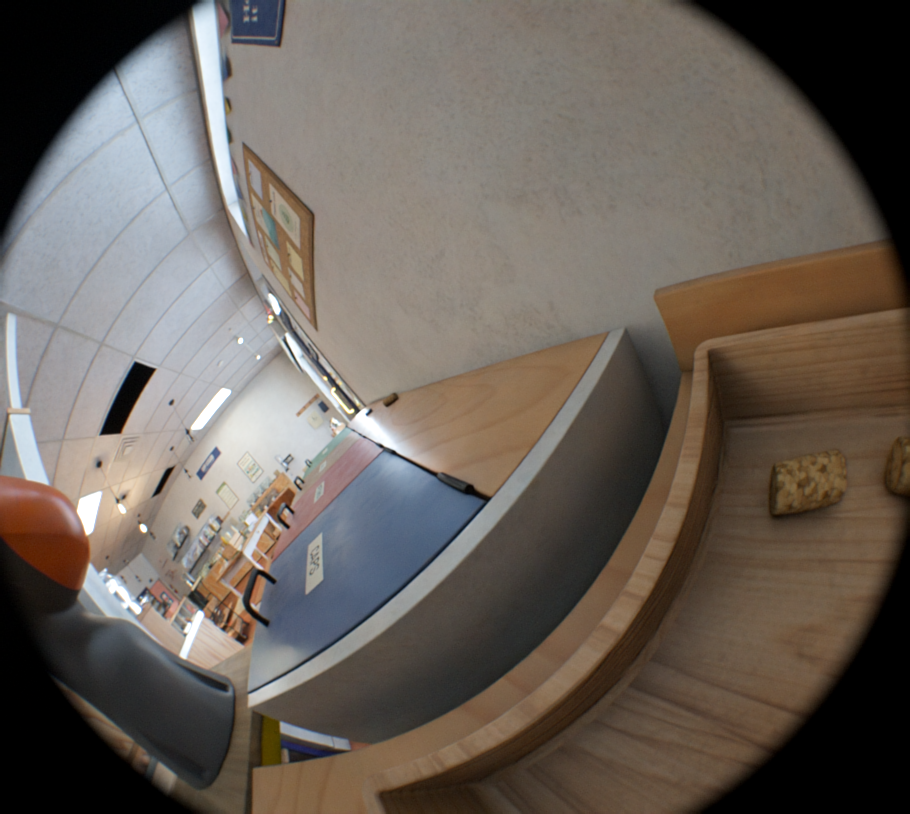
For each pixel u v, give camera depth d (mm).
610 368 170
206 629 564
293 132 205
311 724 59
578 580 157
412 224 291
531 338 311
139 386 1343
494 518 130
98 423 694
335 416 5938
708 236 77
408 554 148
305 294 896
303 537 312
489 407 256
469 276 305
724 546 50
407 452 313
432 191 227
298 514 456
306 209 406
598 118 64
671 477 112
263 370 5220
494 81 70
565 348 242
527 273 243
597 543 164
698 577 52
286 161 294
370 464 384
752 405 66
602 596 91
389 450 353
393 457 335
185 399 2704
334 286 638
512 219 202
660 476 120
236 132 222
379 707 88
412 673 102
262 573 226
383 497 249
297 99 121
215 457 4578
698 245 90
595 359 185
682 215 84
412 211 271
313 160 265
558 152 114
